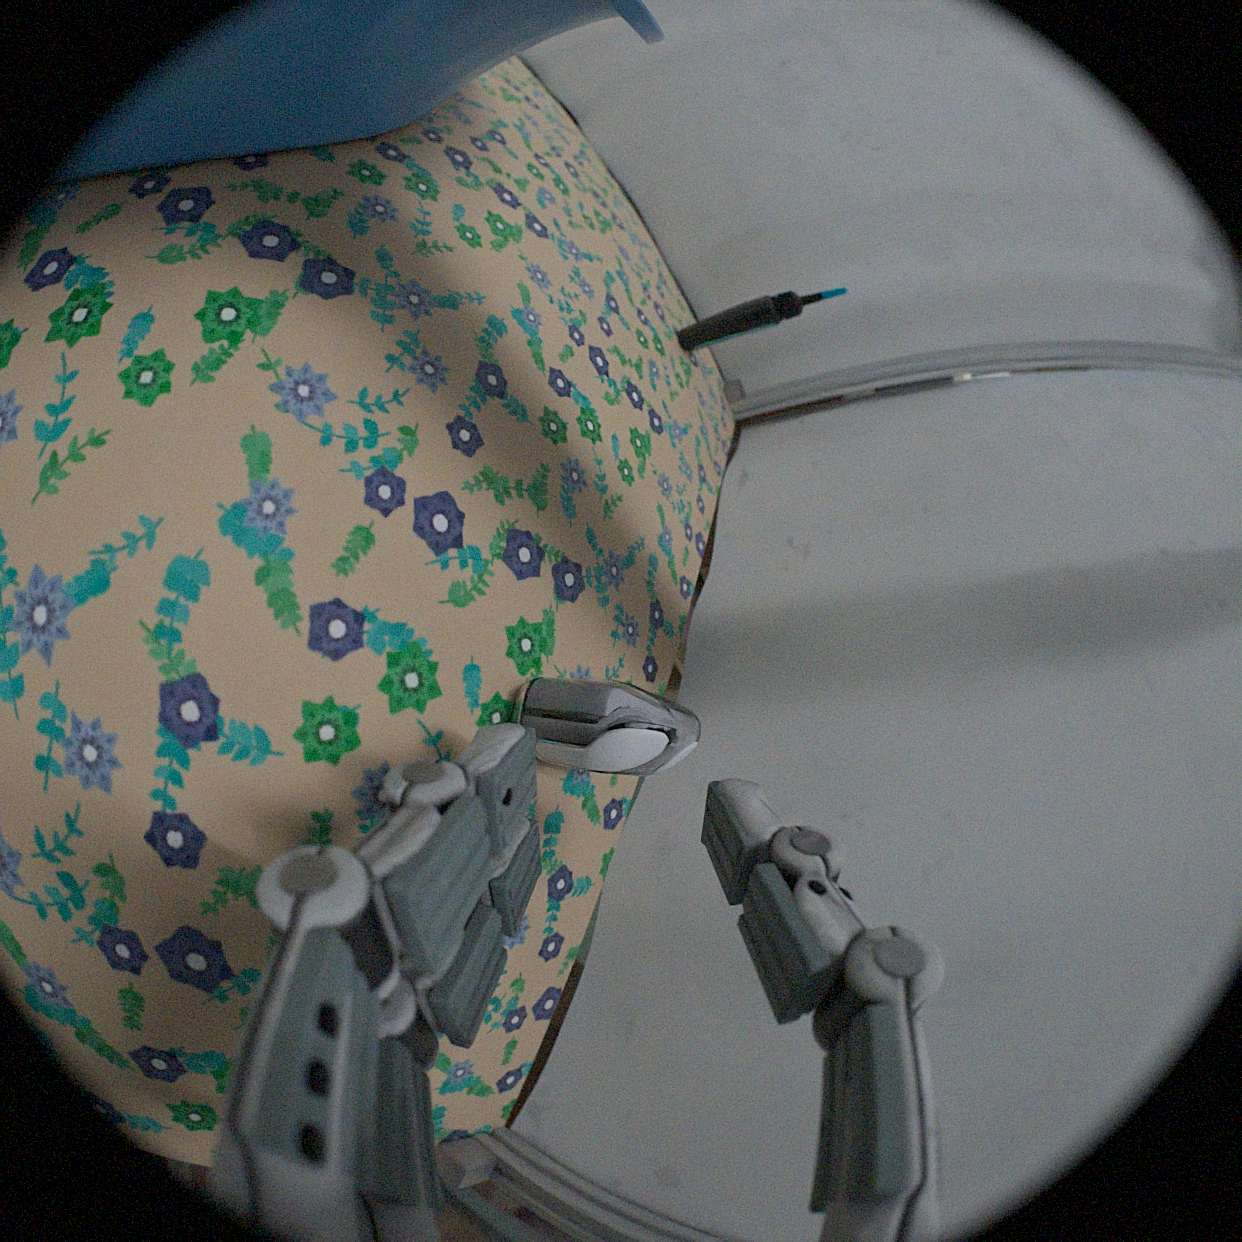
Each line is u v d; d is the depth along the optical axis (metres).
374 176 0.074
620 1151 0.065
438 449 0.110
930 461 0.217
